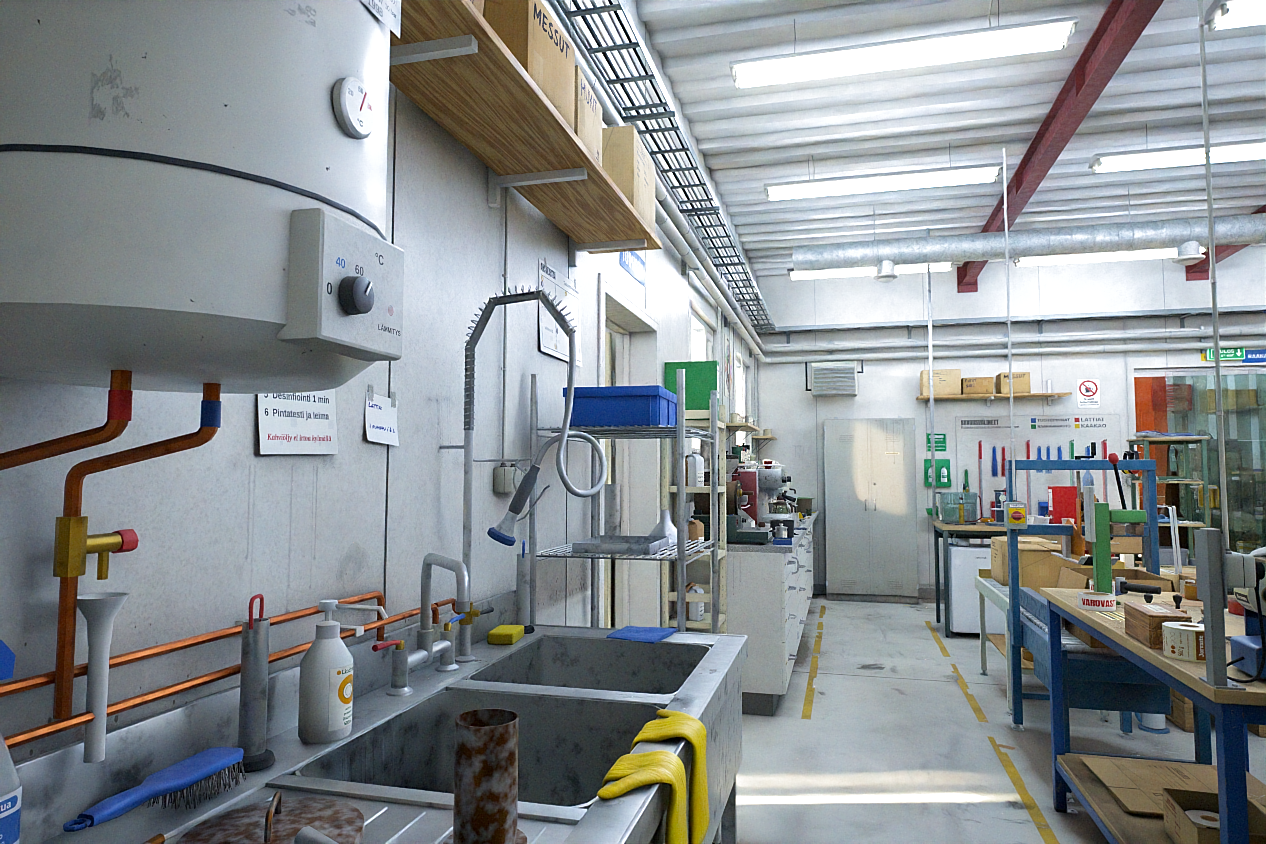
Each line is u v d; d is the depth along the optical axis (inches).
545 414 103.37
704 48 169.98
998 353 331.52
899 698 186.27
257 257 28.46
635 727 60.66
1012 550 154.43
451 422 78.55
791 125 207.43
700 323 229.34
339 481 60.98
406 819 40.61
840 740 156.80
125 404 31.52
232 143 28.07
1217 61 174.86
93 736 38.54
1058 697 124.67
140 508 43.72
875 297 349.50
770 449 356.89
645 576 161.62
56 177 25.92
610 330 172.85
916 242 257.78
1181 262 240.57
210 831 37.70
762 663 173.41
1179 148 196.64
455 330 79.66
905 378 344.06
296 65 29.94
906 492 323.82
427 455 73.93
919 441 340.91
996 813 123.19
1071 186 245.95
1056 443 326.76
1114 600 106.83
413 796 42.91
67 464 39.65
